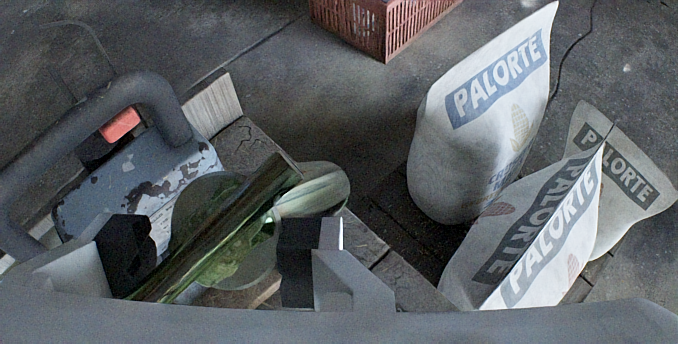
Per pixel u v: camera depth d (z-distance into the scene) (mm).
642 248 1375
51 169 1664
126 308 74
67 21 316
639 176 957
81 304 74
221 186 119
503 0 1995
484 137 980
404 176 1433
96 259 110
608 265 1359
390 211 1369
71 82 1898
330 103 1728
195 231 114
